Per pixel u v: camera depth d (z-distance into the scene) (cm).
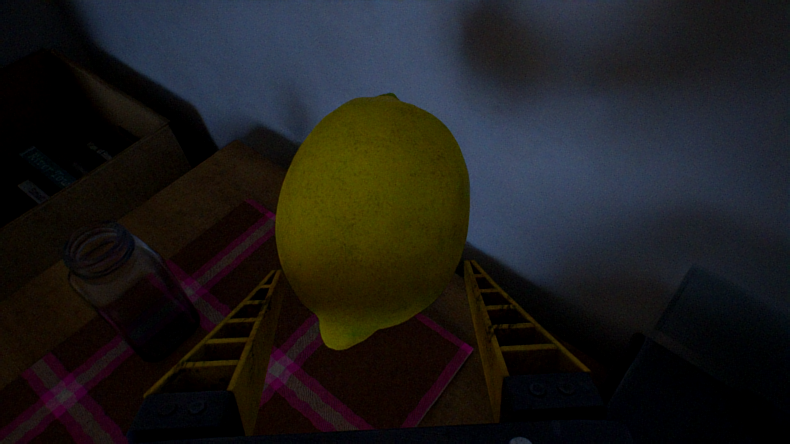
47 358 40.9
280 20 45.4
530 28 30.2
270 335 18.3
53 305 44.4
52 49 81.5
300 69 48.3
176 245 48.2
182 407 13.5
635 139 30.5
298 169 18.6
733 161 27.5
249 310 18.4
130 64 75.9
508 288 49.3
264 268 45.7
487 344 16.3
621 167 32.3
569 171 35.2
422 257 17.7
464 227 19.1
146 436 13.1
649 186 31.9
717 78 25.4
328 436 12.0
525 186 38.9
